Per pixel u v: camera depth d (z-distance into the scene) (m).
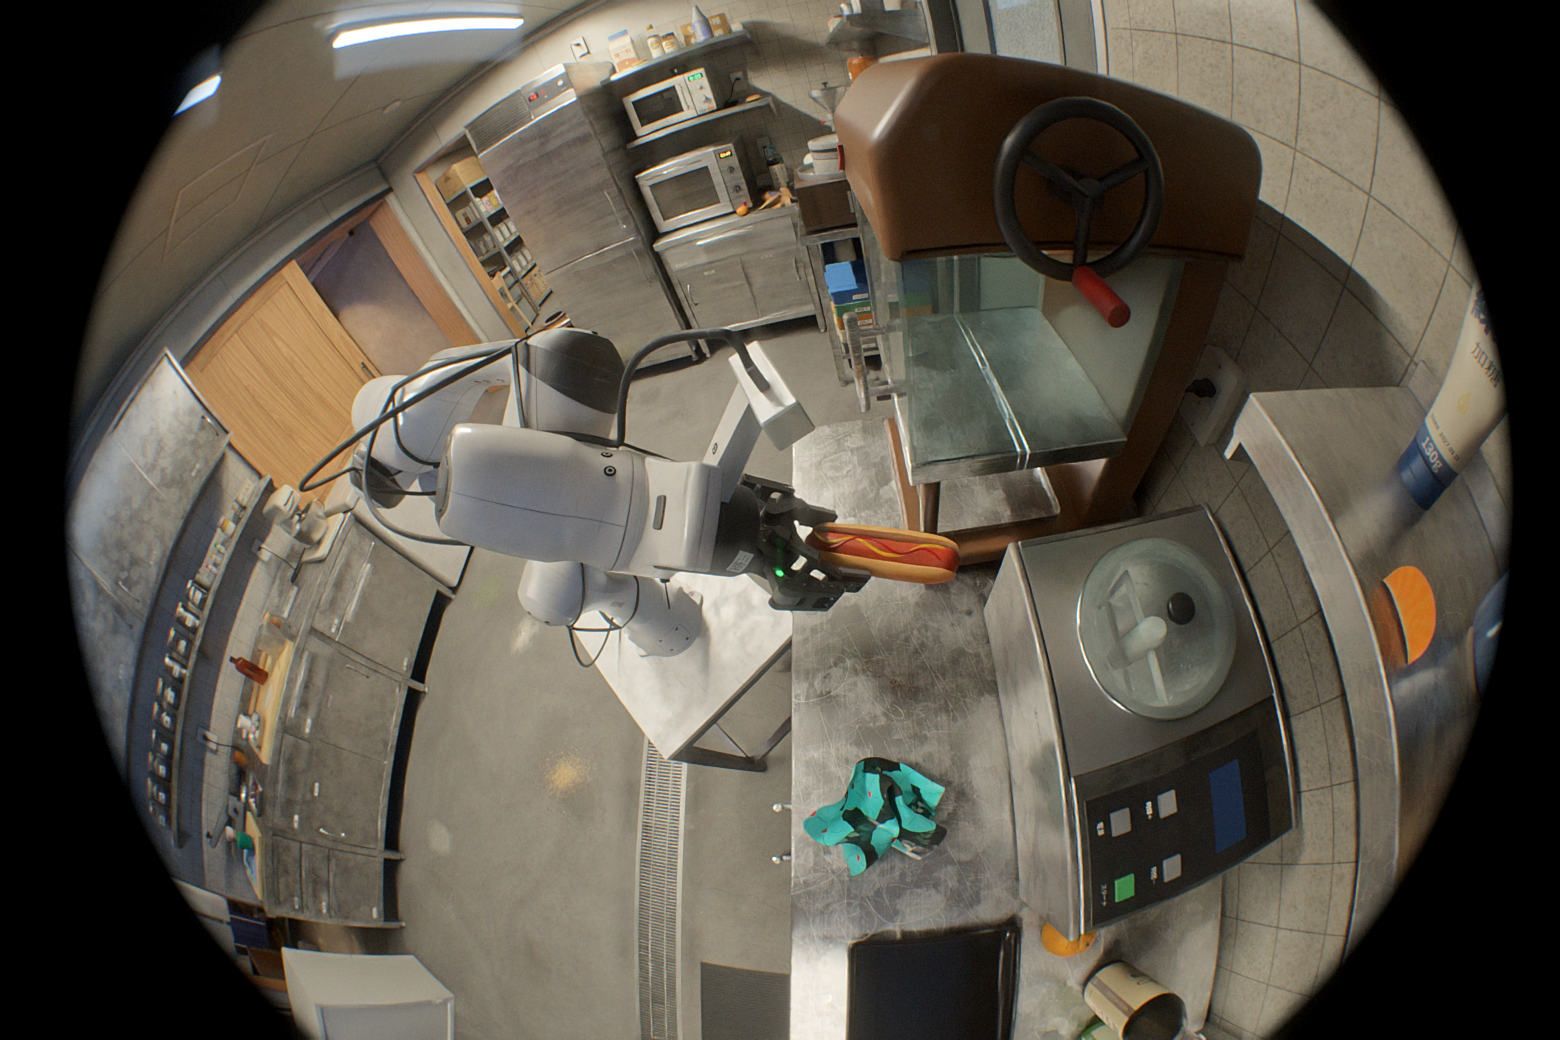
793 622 0.642
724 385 2.381
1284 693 0.250
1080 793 0.259
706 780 1.213
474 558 2.098
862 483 0.761
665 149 1.983
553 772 1.304
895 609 0.615
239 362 0.910
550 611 0.540
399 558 1.630
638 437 2.302
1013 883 0.349
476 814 1.215
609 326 2.286
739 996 0.727
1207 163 0.152
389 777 1.209
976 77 0.158
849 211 1.445
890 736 0.510
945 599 0.603
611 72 1.485
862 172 0.269
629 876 1.034
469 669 1.660
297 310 1.243
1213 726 0.240
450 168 2.765
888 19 0.808
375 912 0.715
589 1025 0.632
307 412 1.407
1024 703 0.383
